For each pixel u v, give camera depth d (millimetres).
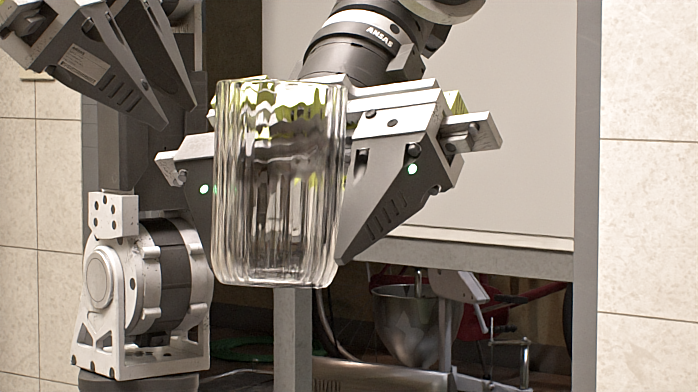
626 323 1810
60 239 2392
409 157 785
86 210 2355
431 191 798
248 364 5706
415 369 3871
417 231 2566
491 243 2477
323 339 5511
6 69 2442
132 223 1111
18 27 698
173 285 1126
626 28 1785
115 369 1125
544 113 2393
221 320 6499
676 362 1775
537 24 2391
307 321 2787
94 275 1138
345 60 849
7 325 2481
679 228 1761
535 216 2415
